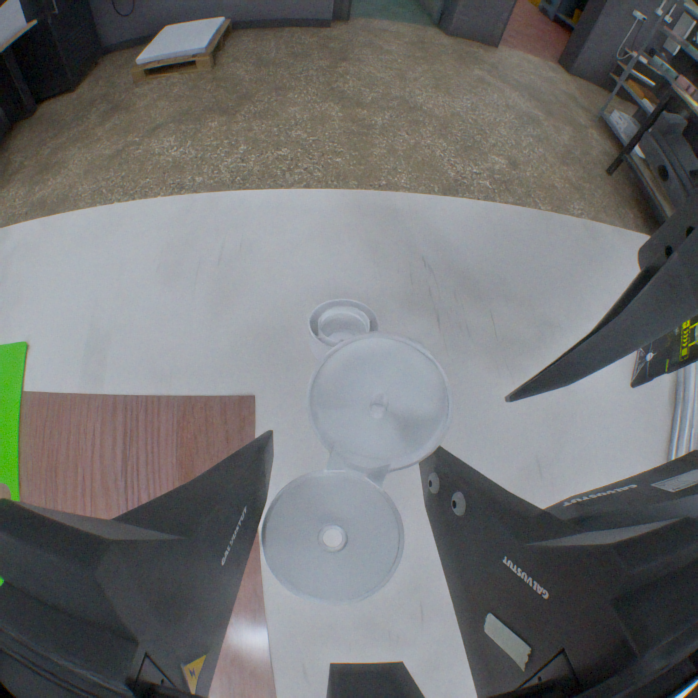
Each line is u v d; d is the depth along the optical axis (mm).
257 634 158
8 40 771
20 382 188
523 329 249
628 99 2670
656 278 66
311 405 99
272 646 157
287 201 267
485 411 223
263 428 205
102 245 236
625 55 2134
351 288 244
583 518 69
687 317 61
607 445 223
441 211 280
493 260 269
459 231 275
